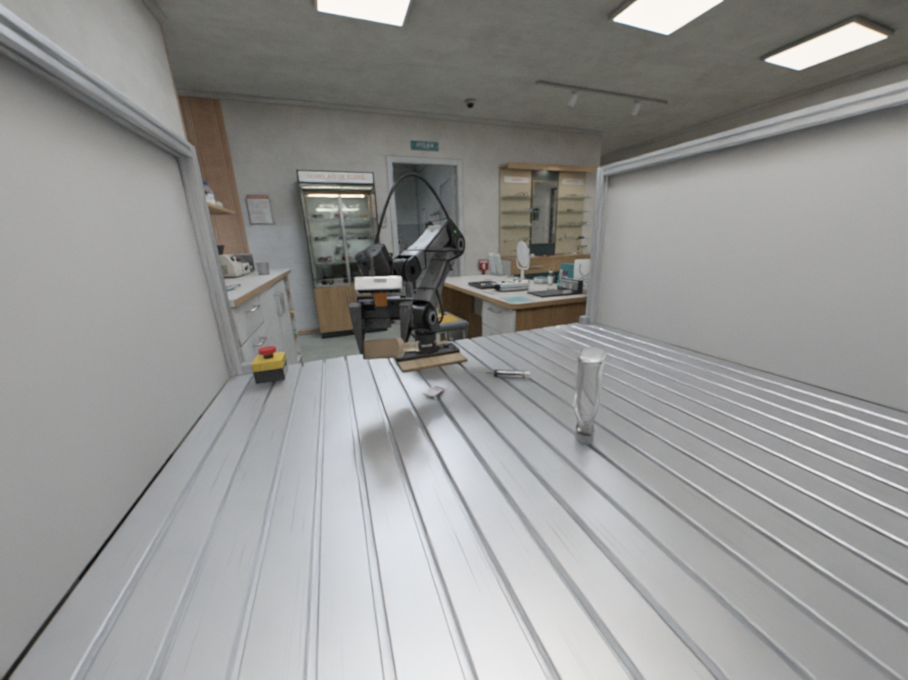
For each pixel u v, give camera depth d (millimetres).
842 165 600
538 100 3639
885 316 575
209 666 253
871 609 274
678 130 4838
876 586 292
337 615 287
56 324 343
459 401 668
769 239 718
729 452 484
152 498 431
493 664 250
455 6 2129
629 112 4075
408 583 313
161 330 546
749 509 381
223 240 3526
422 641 266
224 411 659
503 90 3367
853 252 602
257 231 3616
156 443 490
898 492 395
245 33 2313
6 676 328
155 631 278
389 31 2359
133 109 496
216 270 770
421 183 6476
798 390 663
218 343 792
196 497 431
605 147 5654
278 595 305
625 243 1074
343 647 264
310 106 3493
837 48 2673
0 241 294
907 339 555
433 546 350
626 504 396
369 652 260
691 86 3396
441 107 3742
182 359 604
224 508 426
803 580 300
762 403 616
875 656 243
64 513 322
